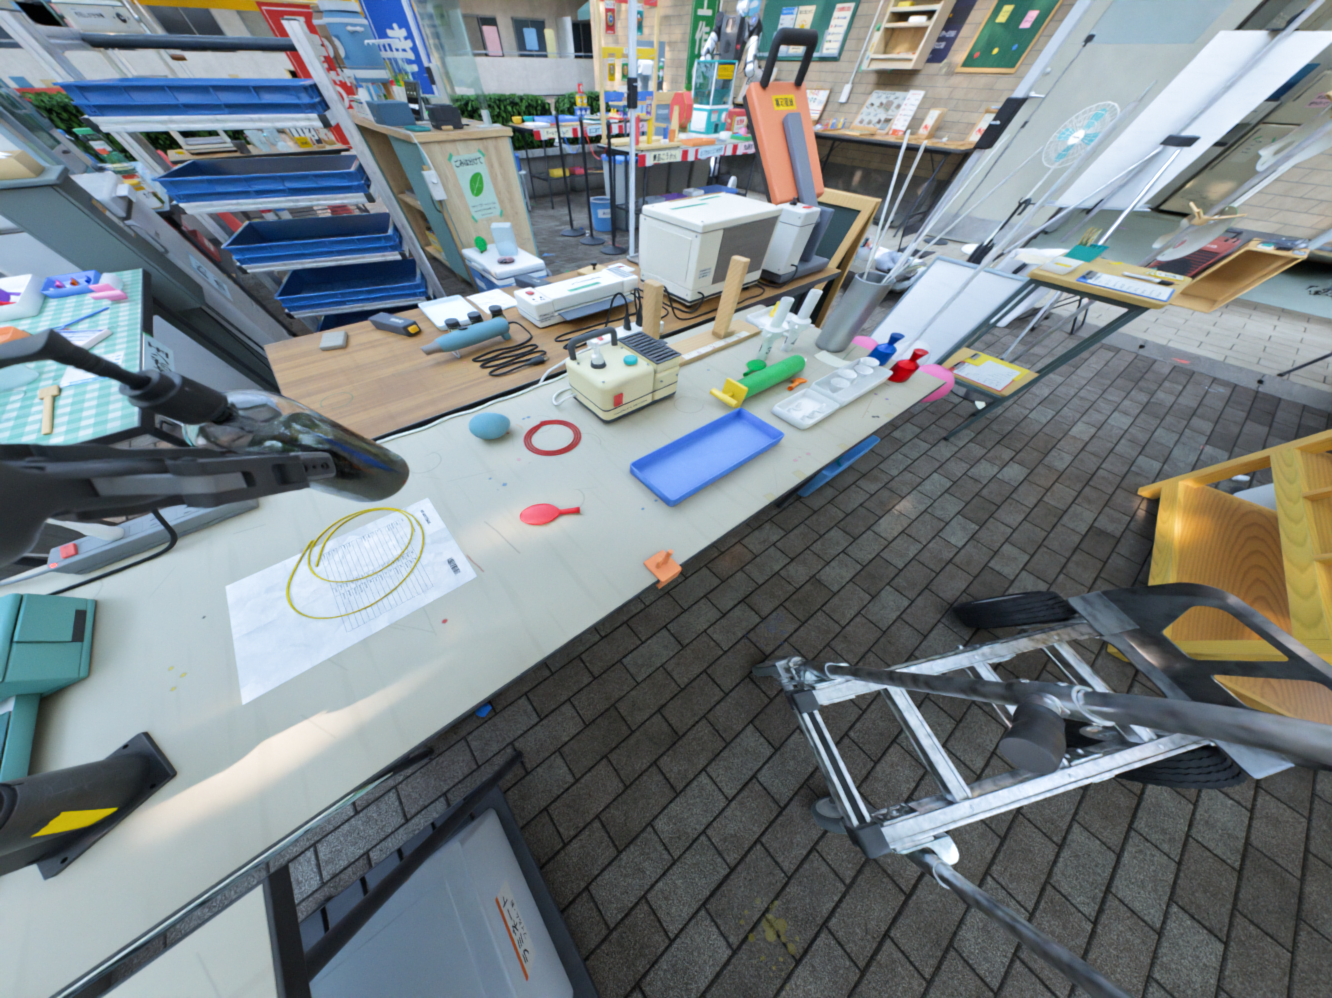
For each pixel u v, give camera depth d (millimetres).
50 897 269
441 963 479
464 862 543
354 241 1193
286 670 369
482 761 834
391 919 506
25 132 1307
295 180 1025
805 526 1267
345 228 1371
